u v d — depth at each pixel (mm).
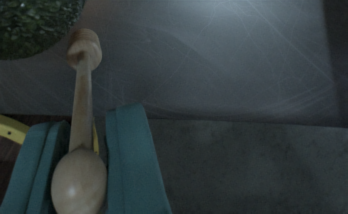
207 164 1170
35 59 150
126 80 158
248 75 168
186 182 1169
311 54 171
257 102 171
